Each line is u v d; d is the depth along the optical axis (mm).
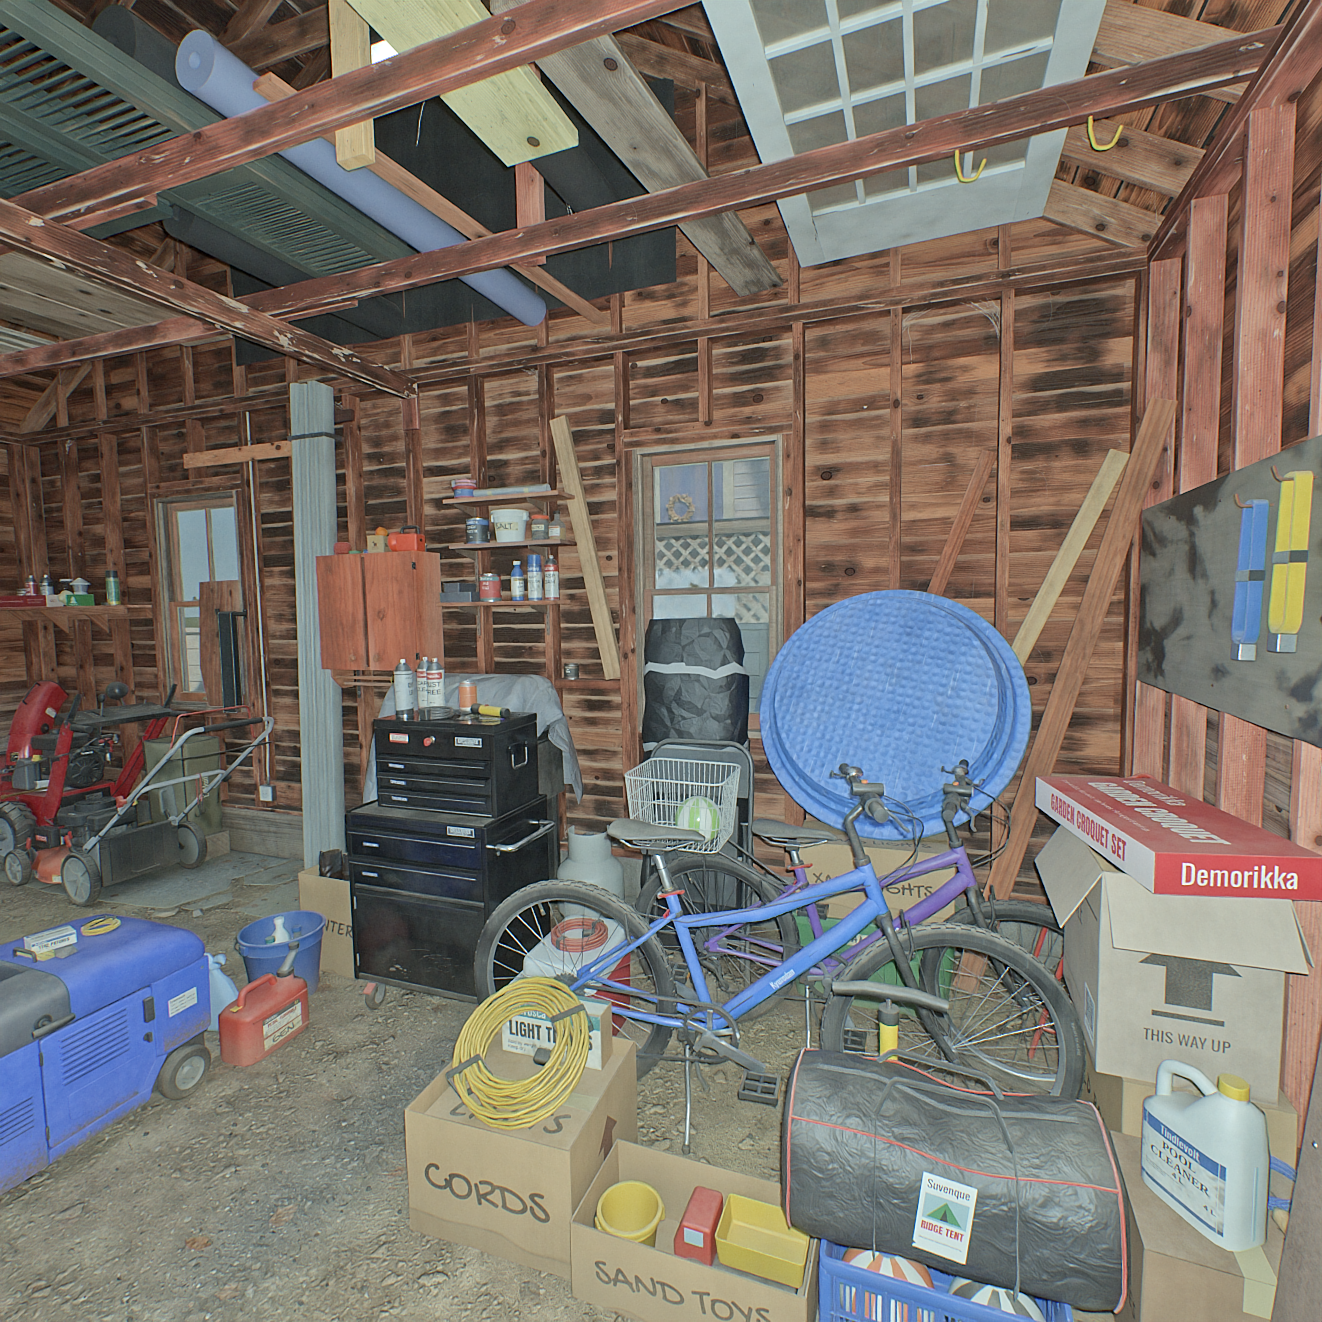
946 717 2478
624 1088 1829
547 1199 1549
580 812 3617
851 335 2974
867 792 1736
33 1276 1577
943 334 2854
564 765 3536
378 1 1508
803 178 2068
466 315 3513
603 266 3242
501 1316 1467
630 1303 1457
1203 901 1423
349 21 1732
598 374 3391
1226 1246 1215
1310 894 1342
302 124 1754
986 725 2416
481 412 3590
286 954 2601
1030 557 2802
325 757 3857
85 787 4278
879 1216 1251
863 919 1816
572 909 3130
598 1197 1623
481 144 3409
